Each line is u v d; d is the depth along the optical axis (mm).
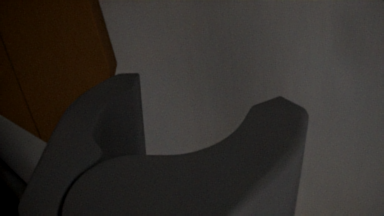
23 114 474
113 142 176
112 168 130
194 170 129
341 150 212
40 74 389
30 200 118
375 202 213
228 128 266
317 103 207
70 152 137
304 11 185
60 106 397
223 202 118
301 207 257
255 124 155
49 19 326
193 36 244
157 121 321
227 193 121
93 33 298
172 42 260
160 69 283
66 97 379
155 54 278
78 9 294
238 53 227
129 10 273
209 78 254
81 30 306
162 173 128
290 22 194
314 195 243
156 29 264
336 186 227
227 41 228
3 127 689
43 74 384
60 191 121
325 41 186
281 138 147
